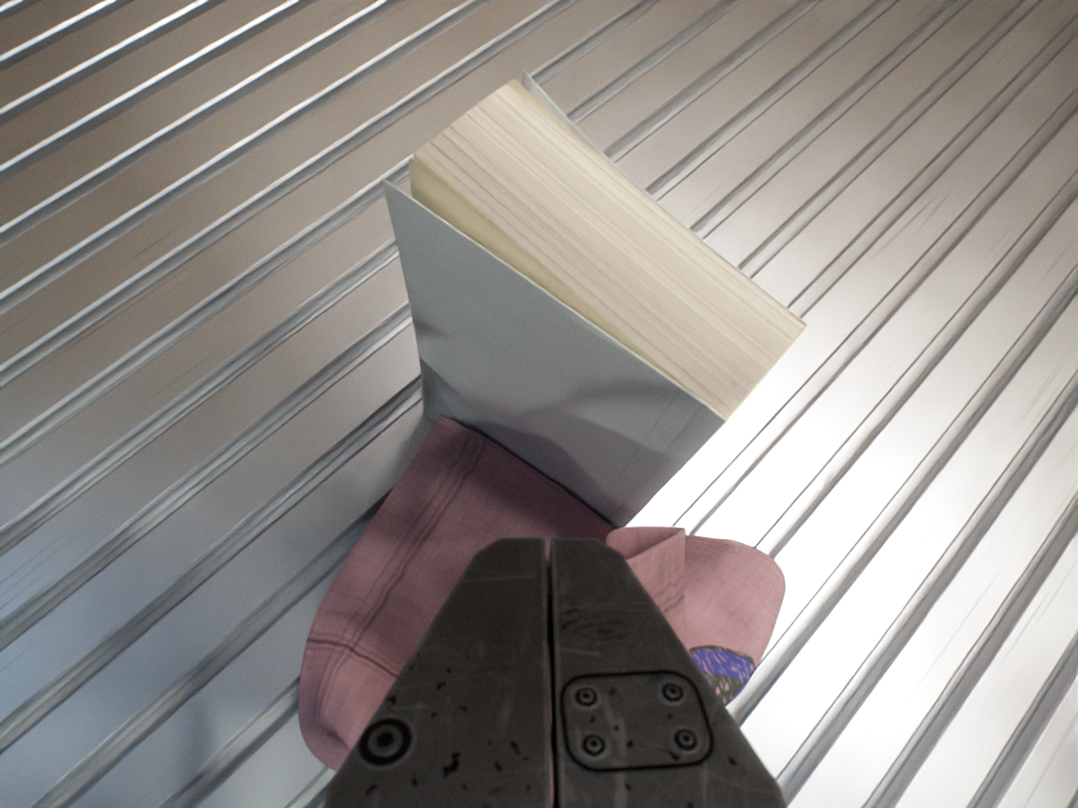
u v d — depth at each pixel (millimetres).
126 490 322
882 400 376
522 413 262
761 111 456
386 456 339
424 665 126
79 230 368
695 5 469
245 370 349
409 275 230
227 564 315
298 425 341
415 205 186
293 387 347
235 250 372
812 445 362
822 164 429
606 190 191
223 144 395
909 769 314
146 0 428
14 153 381
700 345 177
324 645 299
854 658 325
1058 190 440
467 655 128
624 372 185
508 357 229
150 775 283
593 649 129
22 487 318
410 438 344
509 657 128
